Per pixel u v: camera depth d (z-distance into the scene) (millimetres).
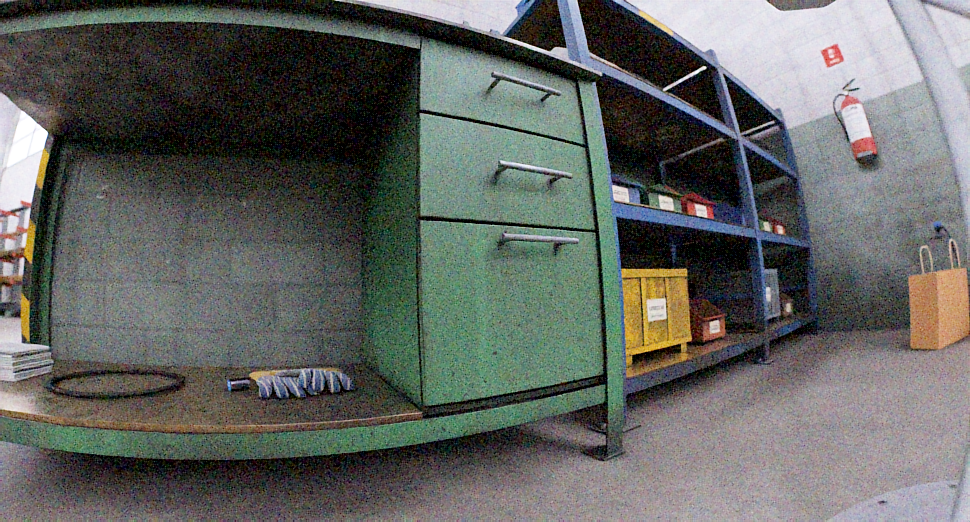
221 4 490
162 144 922
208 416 463
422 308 590
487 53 724
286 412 532
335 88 833
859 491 317
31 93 499
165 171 950
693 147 1680
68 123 679
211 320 971
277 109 889
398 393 700
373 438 521
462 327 615
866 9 1281
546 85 783
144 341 863
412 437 547
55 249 744
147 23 474
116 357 810
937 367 597
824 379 892
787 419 684
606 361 734
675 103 1227
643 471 615
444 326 602
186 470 579
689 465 597
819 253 1848
